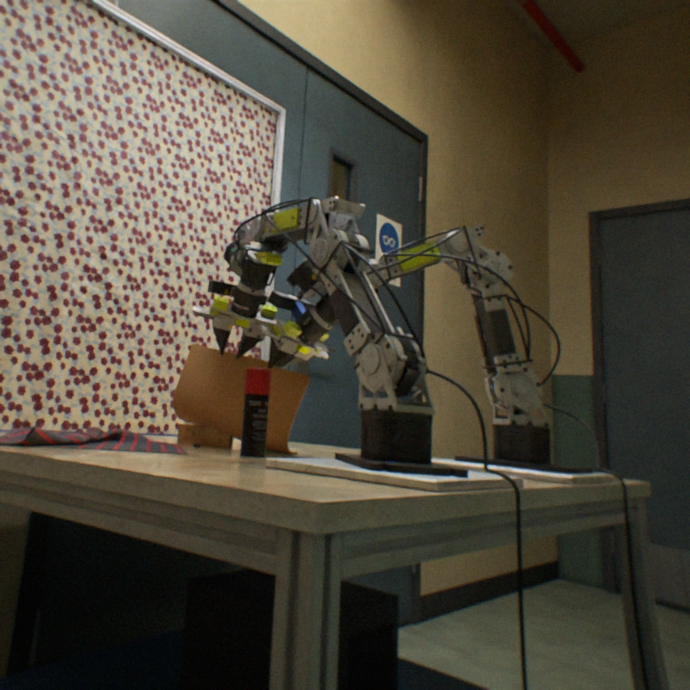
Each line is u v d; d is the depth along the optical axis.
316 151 2.574
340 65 2.736
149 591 1.836
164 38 1.914
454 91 3.500
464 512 0.795
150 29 1.878
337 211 1.142
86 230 1.703
